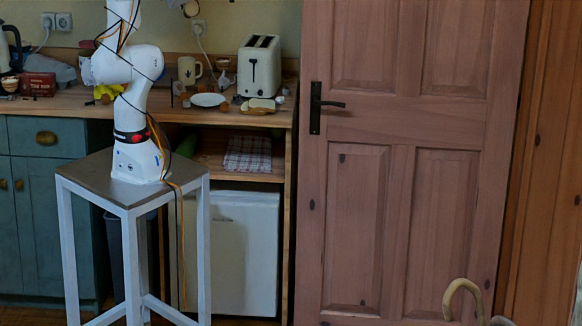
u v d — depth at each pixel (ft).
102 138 11.237
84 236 10.908
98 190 8.601
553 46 9.119
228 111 10.302
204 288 9.635
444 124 9.347
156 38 11.683
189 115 10.160
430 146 9.455
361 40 9.127
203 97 10.629
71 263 9.441
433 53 9.099
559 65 9.187
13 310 11.454
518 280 10.138
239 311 11.213
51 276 11.182
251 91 10.616
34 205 10.828
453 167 9.524
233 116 10.148
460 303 10.147
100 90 10.484
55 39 11.785
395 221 9.821
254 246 10.857
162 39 11.682
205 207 9.308
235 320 11.384
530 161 9.552
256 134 11.884
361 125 9.453
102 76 8.489
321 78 9.309
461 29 8.972
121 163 8.870
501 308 10.287
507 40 8.948
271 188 11.057
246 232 10.794
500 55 9.012
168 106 10.405
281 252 12.005
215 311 11.238
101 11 11.600
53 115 10.275
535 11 9.000
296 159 12.177
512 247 9.954
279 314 11.549
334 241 10.007
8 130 10.455
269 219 10.708
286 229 10.753
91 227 10.884
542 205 9.776
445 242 9.859
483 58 9.069
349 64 9.234
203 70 11.612
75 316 9.682
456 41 9.022
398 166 9.578
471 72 9.122
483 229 9.737
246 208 10.675
